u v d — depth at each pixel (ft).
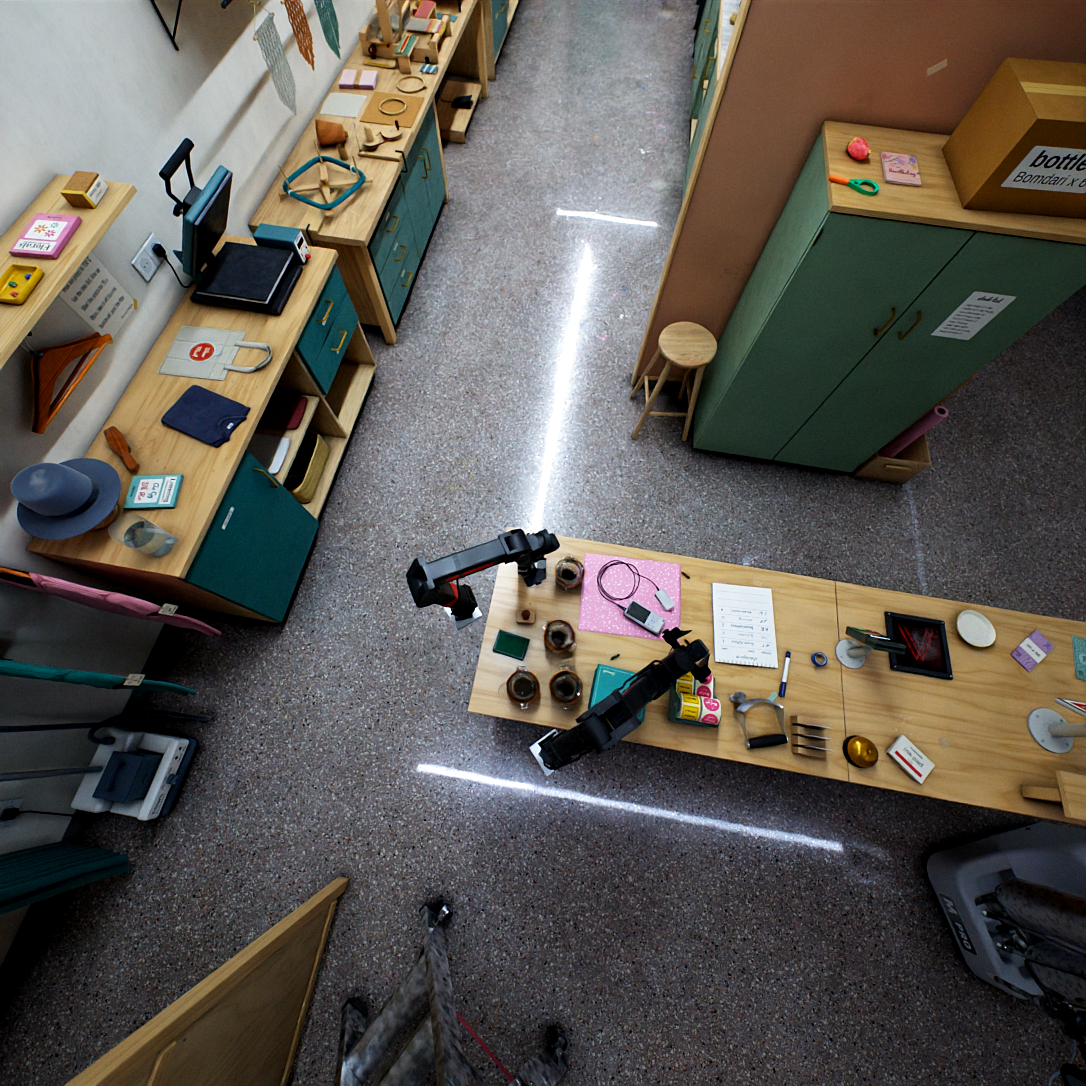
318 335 7.396
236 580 6.428
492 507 8.870
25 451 5.290
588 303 10.879
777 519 8.889
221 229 6.591
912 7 4.596
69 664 6.185
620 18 15.787
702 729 4.671
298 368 7.281
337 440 8.985
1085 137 4.285
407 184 9.582
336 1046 5.979
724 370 7.881
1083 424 9.855
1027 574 8.568
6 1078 5.810
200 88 6.684
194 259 6.118
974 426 9.783
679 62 14.830
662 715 4.713
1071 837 6.320
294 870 6.670
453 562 3.763
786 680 4.830
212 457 5.948
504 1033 6.056
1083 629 5.126
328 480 8.658
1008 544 8.786
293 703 7.502
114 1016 6.046
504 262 11.331
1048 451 9.584
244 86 7.431
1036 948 5.713
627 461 9.305
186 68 6.428
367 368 9.647
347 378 9.542
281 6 7.910
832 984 6.306
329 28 7.489
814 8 4.710
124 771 6.238
